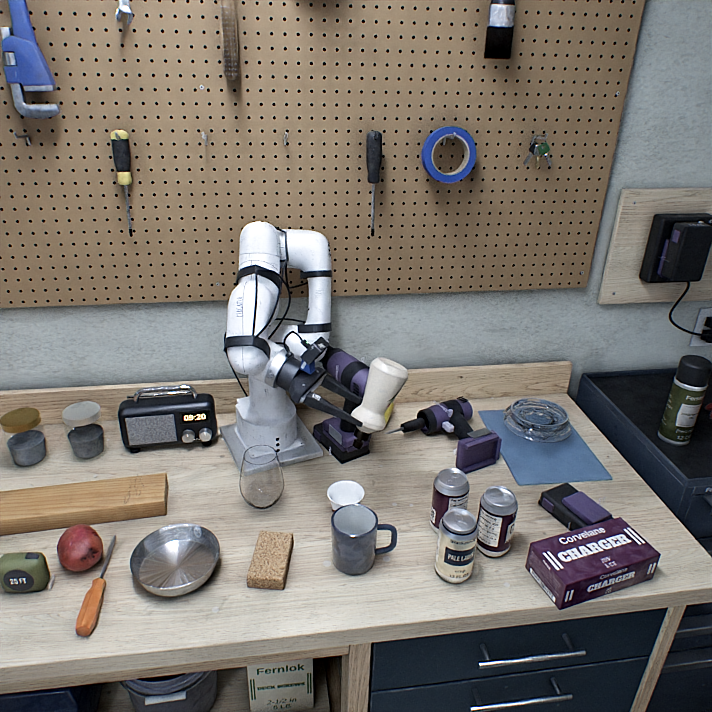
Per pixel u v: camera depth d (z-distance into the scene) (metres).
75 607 1.001
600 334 1.626
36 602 1.007
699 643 1.514
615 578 1.035
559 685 1.209
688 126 1.403
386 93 1.253
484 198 1.385
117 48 1.147
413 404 1.587
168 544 1.114
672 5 1.279
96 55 1.147
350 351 1.538
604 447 1.435
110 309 1.397
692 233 1.386
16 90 1.103
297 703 1.561
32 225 1.267
